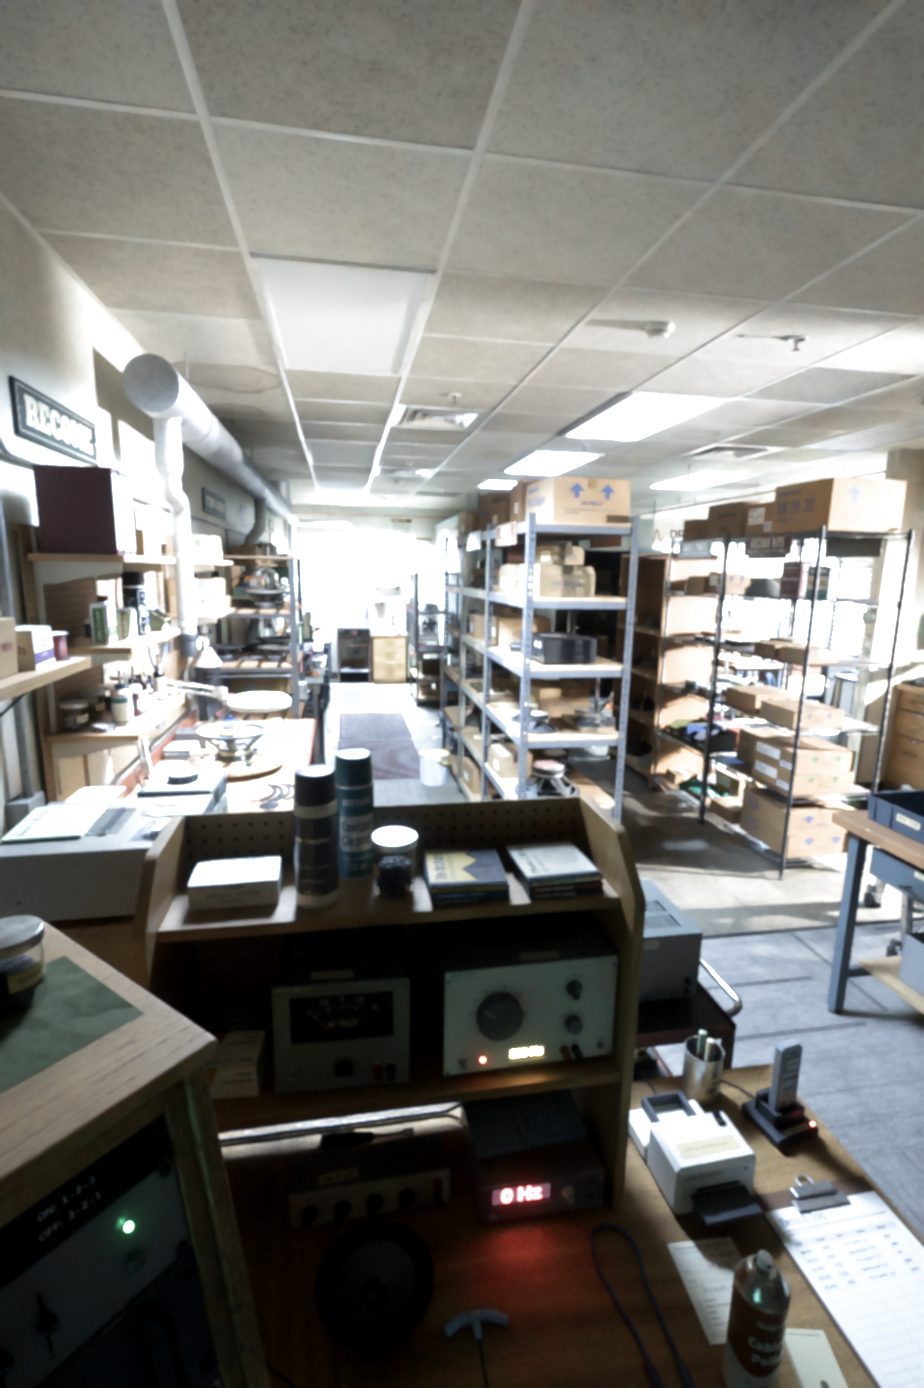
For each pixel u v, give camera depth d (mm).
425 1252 953
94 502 1827
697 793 5005
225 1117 954
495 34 1189
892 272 2087
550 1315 945
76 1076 574
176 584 3082
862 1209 1106
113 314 2558
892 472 5037
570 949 1060
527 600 3319
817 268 2075
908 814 2377
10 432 1791
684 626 5316
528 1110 1191
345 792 1055
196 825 1110
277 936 1173
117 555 1836
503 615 4513
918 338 2661
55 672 1464
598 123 1419
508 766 4050
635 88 1314
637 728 6364
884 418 4024
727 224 1823
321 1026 978
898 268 2059
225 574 5042
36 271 1963
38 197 1743
